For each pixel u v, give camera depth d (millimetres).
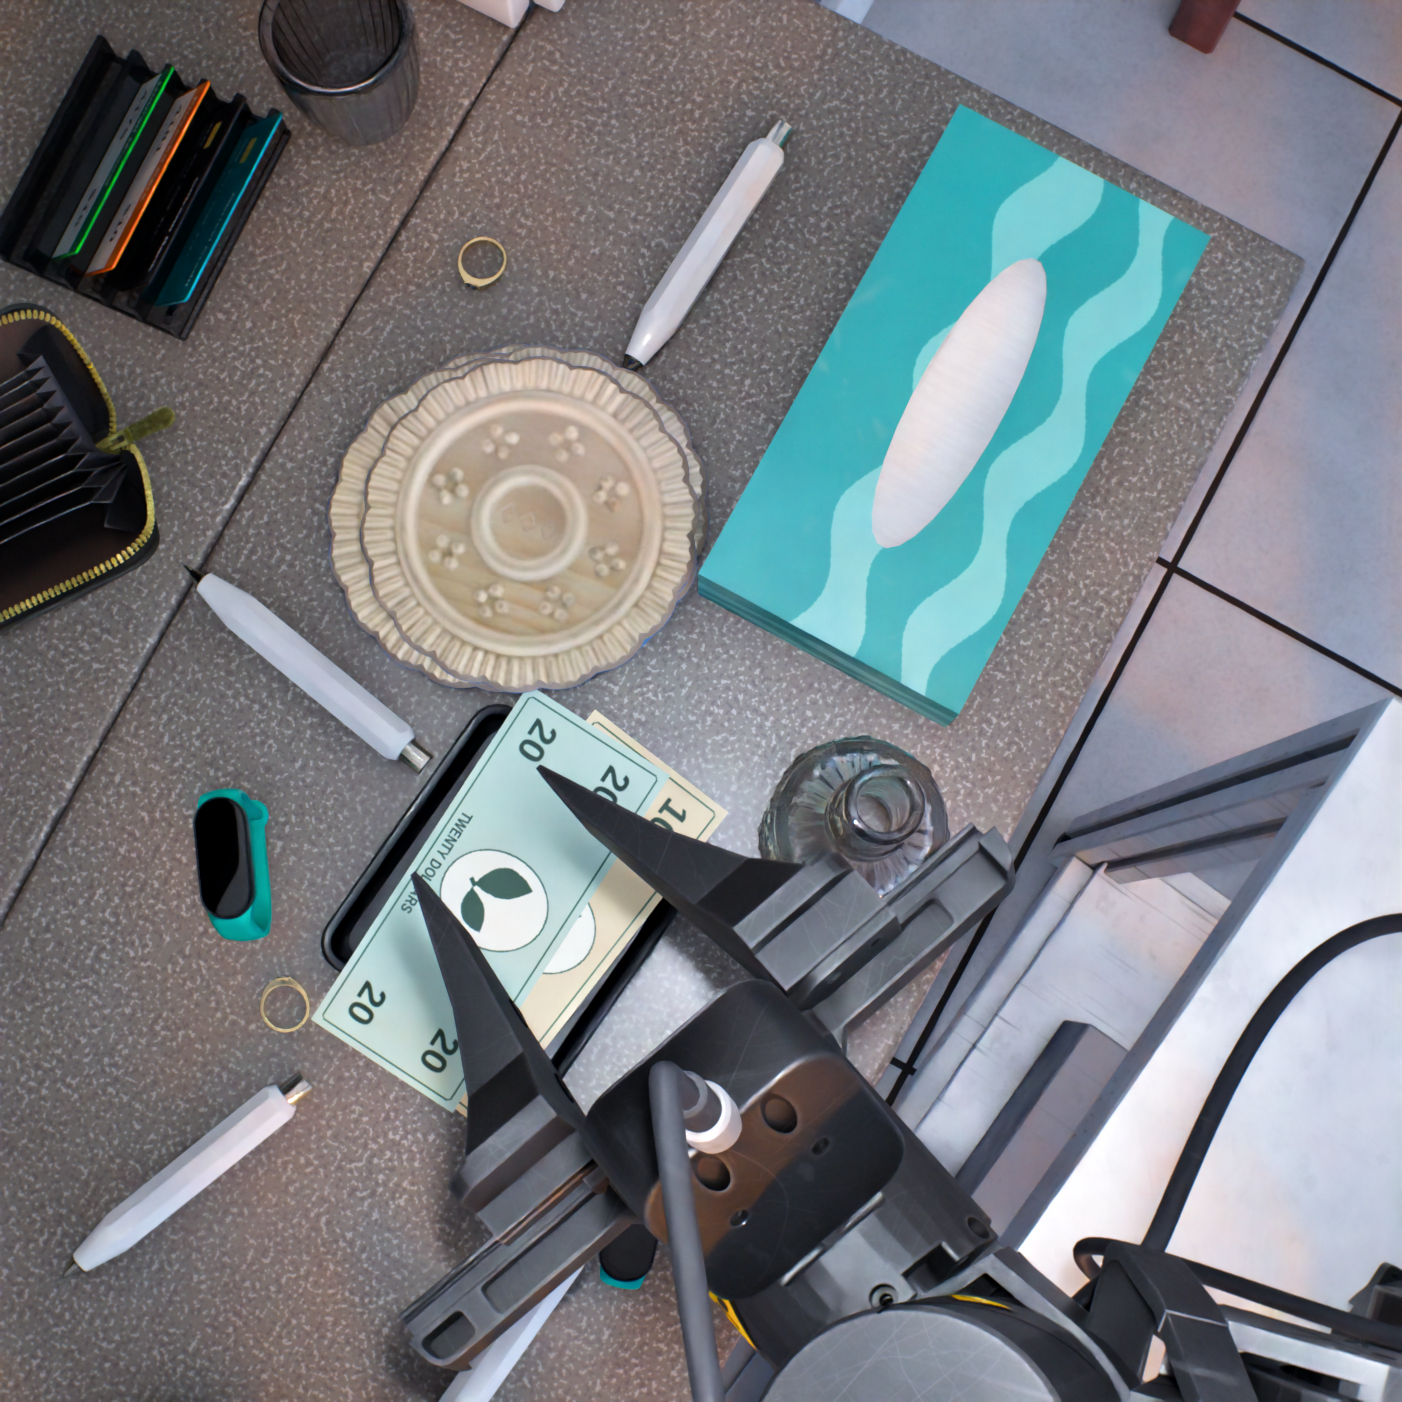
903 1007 898
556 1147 499
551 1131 489
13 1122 893
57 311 933
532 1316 868
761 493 872
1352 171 1766
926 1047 1686
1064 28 1780
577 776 893
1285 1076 885
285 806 908
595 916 887
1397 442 1739
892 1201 470
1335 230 1760
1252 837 1127
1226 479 1736
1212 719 1714
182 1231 888
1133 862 1448
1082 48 1778
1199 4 1703
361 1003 882
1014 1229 913
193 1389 881
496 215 937
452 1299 499
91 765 912
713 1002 421
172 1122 893
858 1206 433
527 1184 497
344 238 936
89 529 897
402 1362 882
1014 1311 423
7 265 935
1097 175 938
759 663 914
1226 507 1734
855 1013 506
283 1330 883
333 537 906
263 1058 896
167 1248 887
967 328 891
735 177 923
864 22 1781
